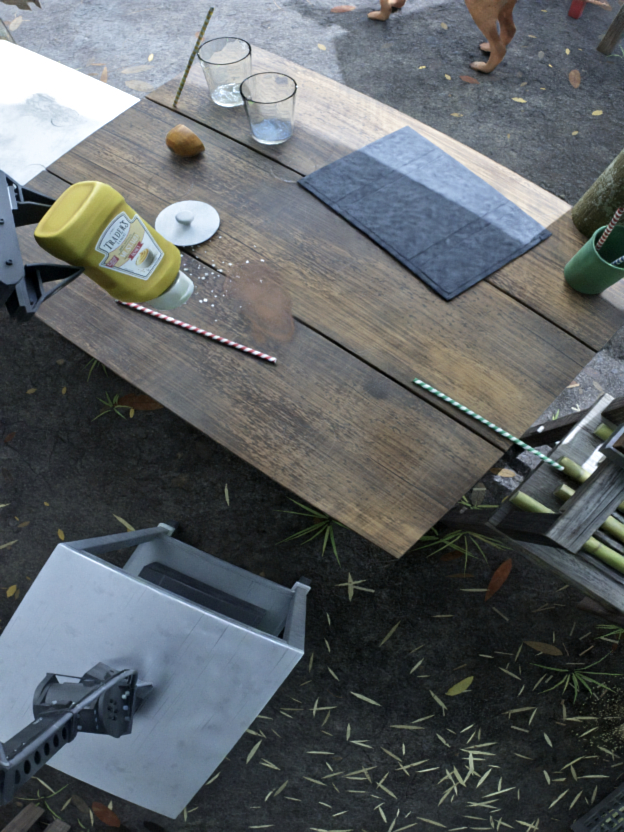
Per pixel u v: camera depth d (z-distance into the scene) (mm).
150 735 836
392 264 810
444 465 767
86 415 1676
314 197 825
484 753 1527
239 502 1644
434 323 797
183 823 1477
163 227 805
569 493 1081
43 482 1644
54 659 854
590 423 1131
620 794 1495
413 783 1512
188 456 1662
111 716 688
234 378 781
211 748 834
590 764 1520
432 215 817
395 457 768
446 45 1917
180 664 857
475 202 822
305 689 1560
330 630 1589
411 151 836
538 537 903
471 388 783
